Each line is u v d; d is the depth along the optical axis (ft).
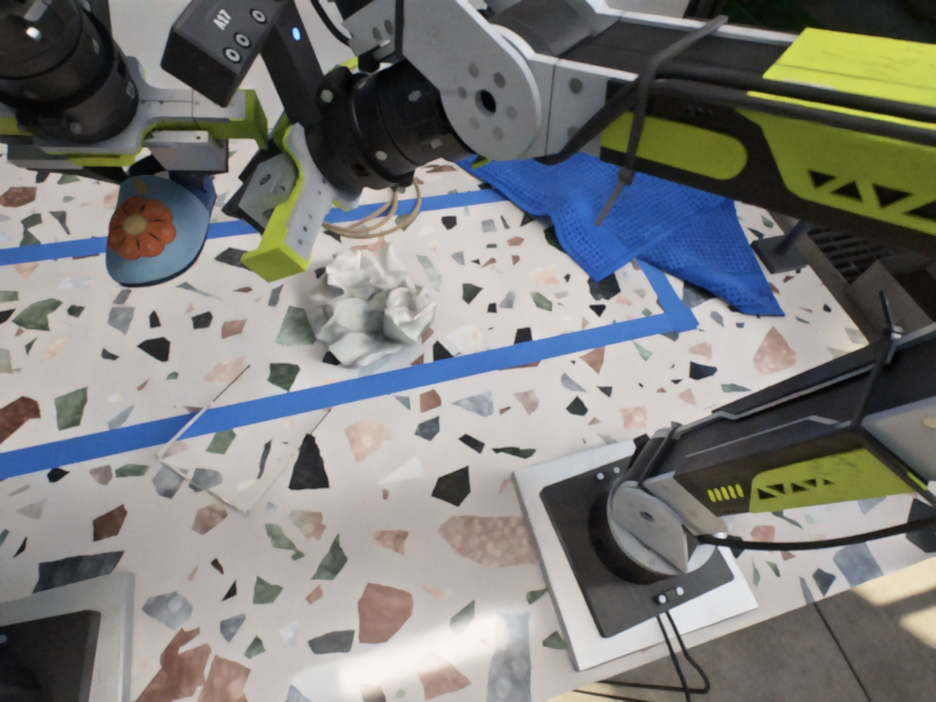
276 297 2.138
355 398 1.930
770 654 3.969
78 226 2.242
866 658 4.011
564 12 0.735
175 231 1.225
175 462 1.750
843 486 0.804
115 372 1.902
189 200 1.290
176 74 0.763
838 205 0.544
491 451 1.868
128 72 0.935
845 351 2.244
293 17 0.891
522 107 0.718
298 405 1.896
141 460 1.744
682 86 0.552
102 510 1.651
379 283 2.171
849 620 4.147
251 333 2.038
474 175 2.633
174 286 2.123
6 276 2.078
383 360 2.026
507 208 2.529
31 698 1.266
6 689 1.205
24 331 1.957
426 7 0.711
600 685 3.767
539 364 2.078
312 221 1.001
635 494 1.249
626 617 1.519
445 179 2.599
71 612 1.448
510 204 2.545
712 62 0.638
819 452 0.796
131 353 1.948
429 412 1.927
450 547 1.683
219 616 1.526
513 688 1.495
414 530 1.701
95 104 0.886
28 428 1.767
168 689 1.424
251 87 2.487
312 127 1.005
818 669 3.943
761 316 2.307
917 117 0.442
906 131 0.445
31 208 2.272
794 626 4.088
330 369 1.985
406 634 1.543
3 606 1.442
